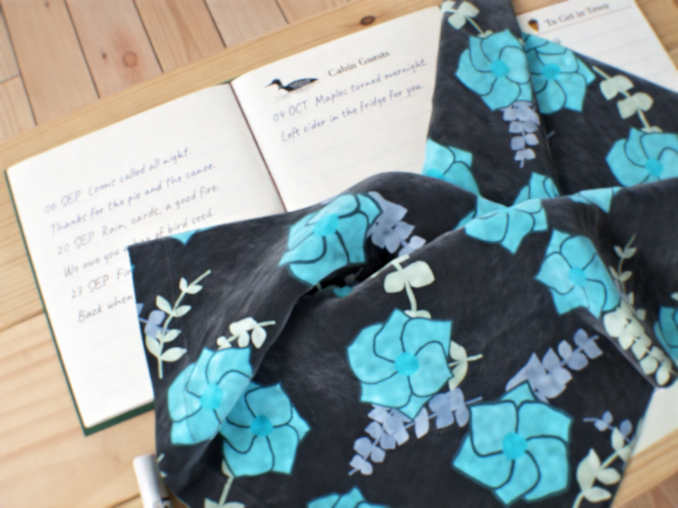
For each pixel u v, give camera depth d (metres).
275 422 0.439
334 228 0.432
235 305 0.431
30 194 0.476
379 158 0.489
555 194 0.473
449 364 0.432
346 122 0.497
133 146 0.488
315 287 0.453
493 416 0.442
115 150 0.487
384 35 0.519
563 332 0.457
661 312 0.463
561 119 0.502
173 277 0.455
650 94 0.508
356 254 0.444
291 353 0.427
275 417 0.439
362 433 0.431
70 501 0.426
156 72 1.382
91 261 0.463
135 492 0.430
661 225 0.460
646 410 0.447
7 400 0.444
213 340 0.427
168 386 0.430
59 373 0.451
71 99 1.361
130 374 0.441
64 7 1.428
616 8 0.538
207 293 0.450
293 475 0.424
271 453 0.432
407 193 0.450
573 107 0.504
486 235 0.432
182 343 0.439
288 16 1.427
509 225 0.431
